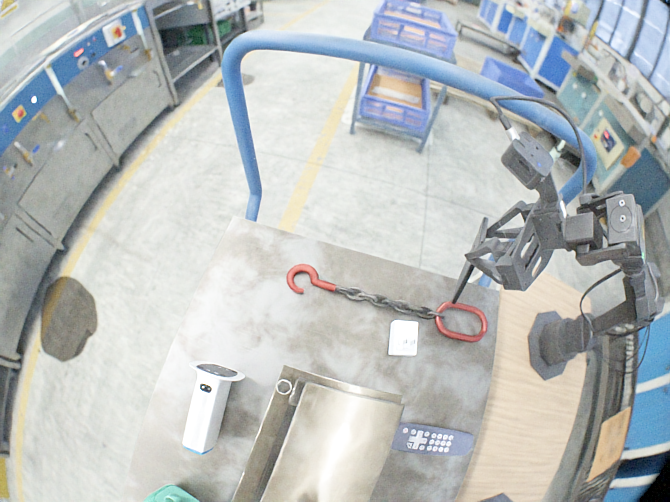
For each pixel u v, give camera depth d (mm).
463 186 1382
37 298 974
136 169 1432
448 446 288
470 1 6305
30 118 675
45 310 948
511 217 280
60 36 960
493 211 1300
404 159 1469
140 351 918
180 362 378
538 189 189
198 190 1338
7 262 708
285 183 1360
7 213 683
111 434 702
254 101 1751
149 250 1158
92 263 1109
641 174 869
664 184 695
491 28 3650
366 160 1453
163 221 1241
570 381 436
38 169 824
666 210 947
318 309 432
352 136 1556
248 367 381
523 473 323
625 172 987
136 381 850
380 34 1014
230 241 493
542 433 376
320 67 2041
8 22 448
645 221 1347
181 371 370
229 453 306
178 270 1113
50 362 812
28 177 773
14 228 739
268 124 1608
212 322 416
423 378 370
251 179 475
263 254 481
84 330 930
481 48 2903
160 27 1842
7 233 696
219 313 424
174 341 395
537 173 176
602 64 998
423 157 1485
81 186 1146
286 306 434
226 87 310
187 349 390
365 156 1469
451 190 1363
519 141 190
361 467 182
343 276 461
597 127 1250
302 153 1472
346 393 223
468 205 1314
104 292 1037
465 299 436
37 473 406
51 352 840
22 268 812
